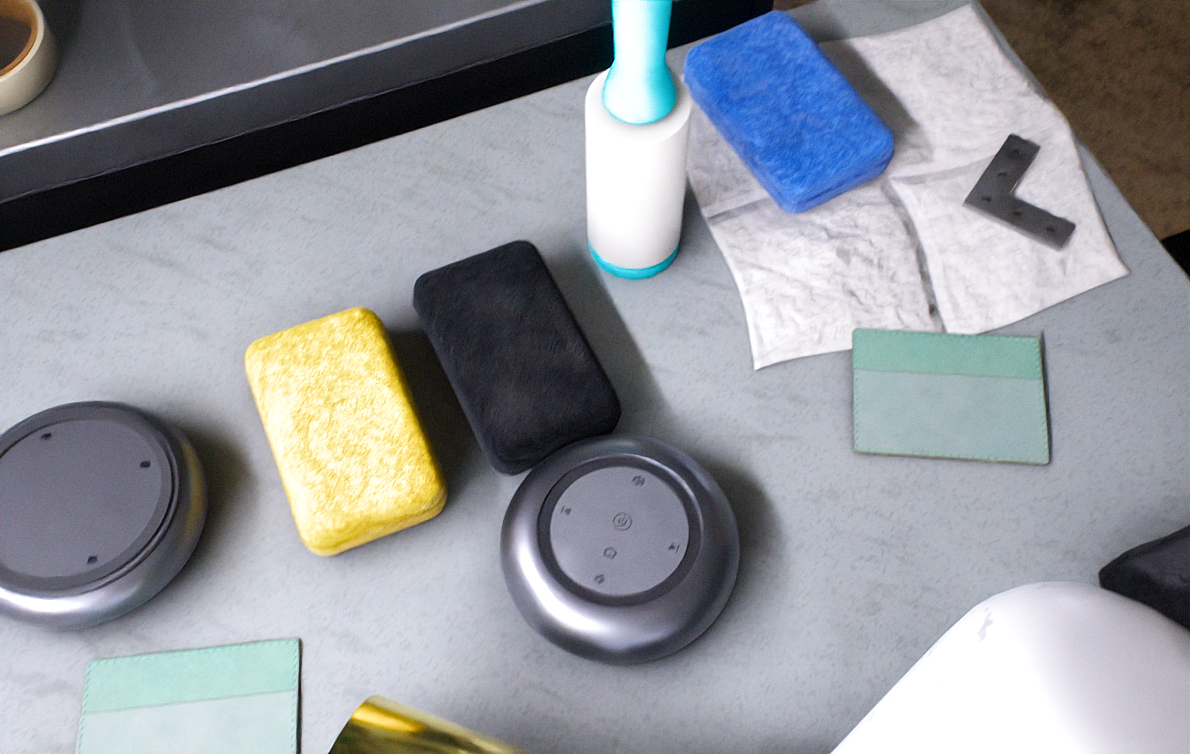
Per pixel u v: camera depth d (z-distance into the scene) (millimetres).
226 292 775
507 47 881
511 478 715
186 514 673
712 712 653
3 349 757
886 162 790
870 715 291
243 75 828
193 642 673
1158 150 1937
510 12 857
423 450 686
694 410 735
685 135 691
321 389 702
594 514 663
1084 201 799
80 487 675
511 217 800
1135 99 1983
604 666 665
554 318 723
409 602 682
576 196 807
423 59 861
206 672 664
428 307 730
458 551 695
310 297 773
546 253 787
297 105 853
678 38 939
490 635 673
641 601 649
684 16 923
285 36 843
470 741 564
